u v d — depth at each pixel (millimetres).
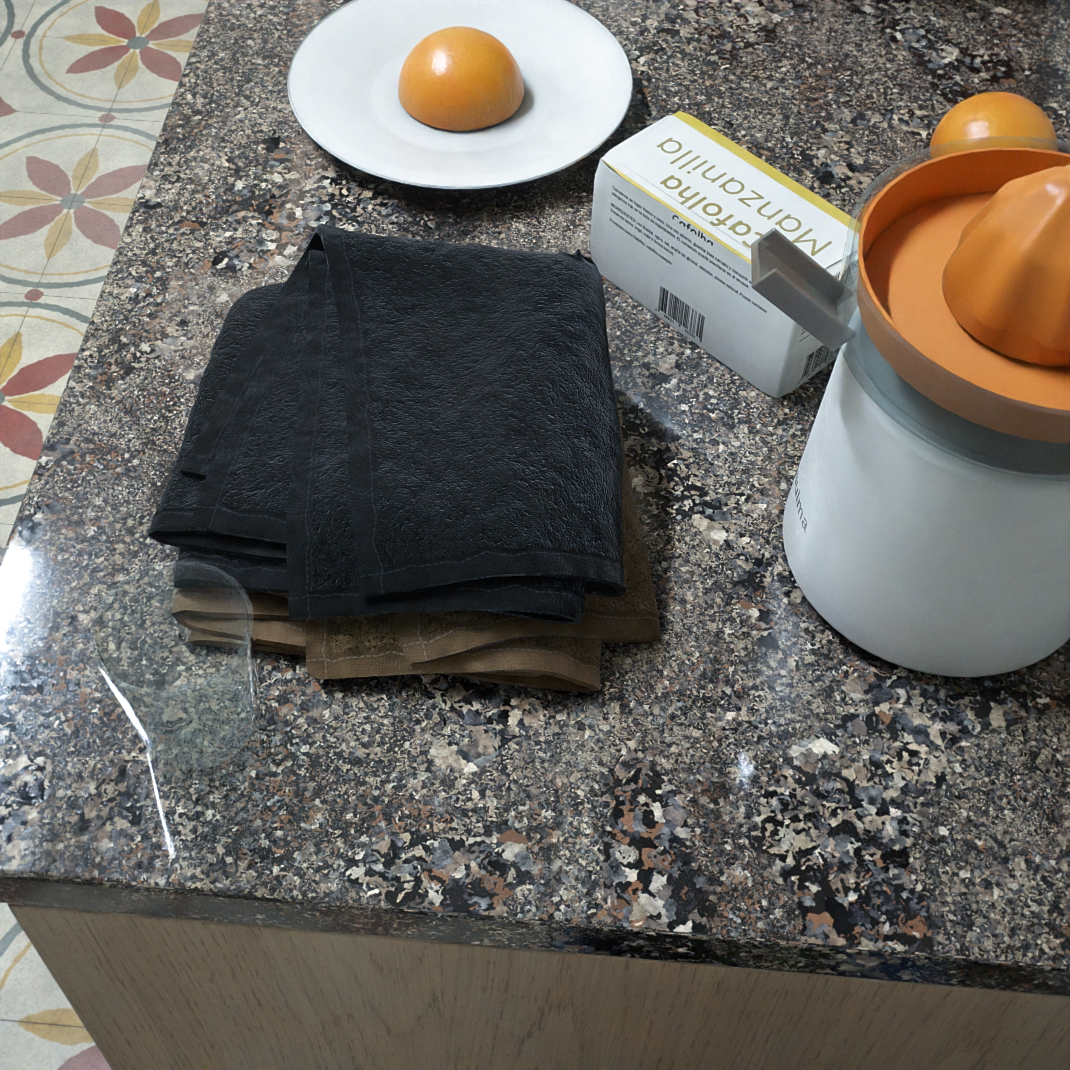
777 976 582
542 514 605
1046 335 509
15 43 2404
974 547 557
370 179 820
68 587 647
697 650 635
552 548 601
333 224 797
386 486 608
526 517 602
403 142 827
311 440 633
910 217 572
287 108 857
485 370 648
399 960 601
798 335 691
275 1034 688
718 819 586
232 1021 679
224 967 624
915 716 618
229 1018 676
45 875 565
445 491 606
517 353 649
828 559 614
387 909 561
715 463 700
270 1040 696
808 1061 658
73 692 614
